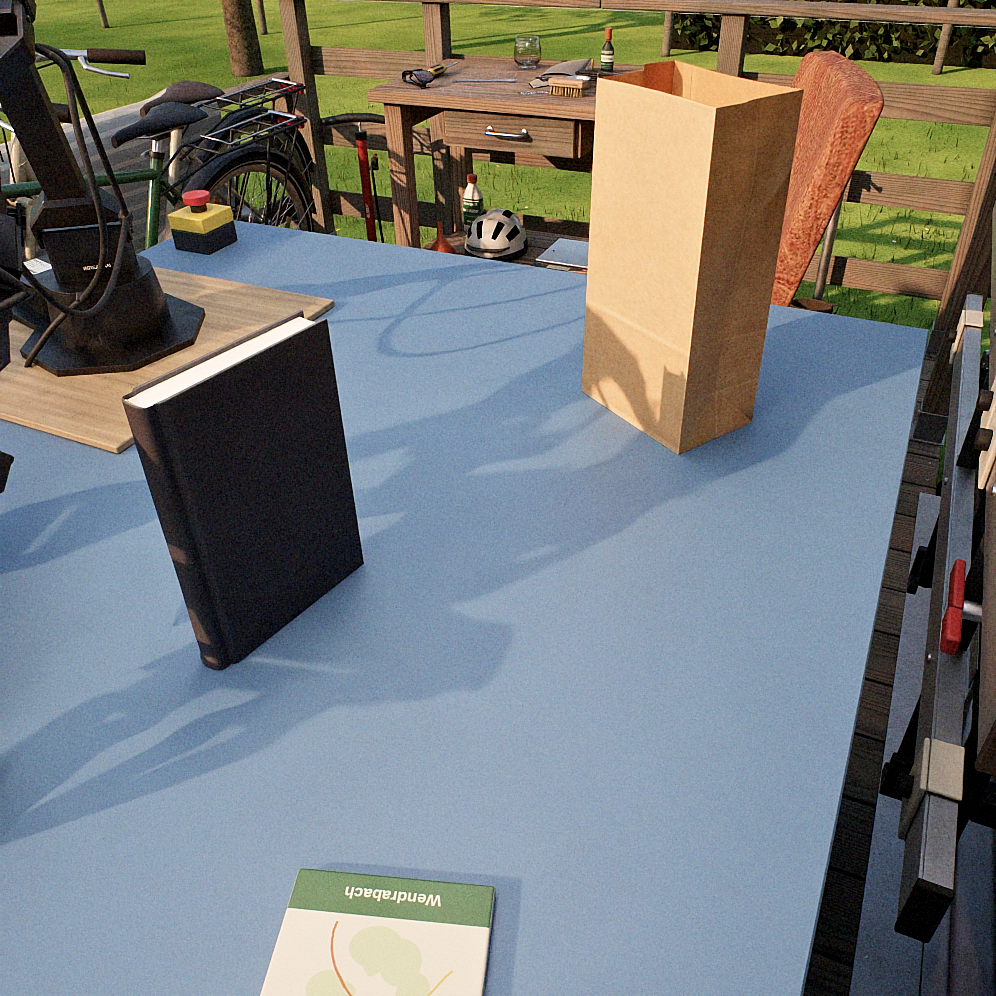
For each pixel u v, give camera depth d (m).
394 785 0.559
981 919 1.083
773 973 0.458
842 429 0.884
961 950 1.135
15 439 0.908
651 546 0.743
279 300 1.154
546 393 0.957
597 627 0.668
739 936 0.475
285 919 0.481
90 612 0.695
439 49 3.006
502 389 0.966
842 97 1.630
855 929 1.356
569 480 0.824
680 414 0.829
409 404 0.945
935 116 2.550
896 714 1.688
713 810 0.538
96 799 0.555
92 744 0.590
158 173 2.214
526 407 0.934
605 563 0.727
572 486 0.816
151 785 0.563
